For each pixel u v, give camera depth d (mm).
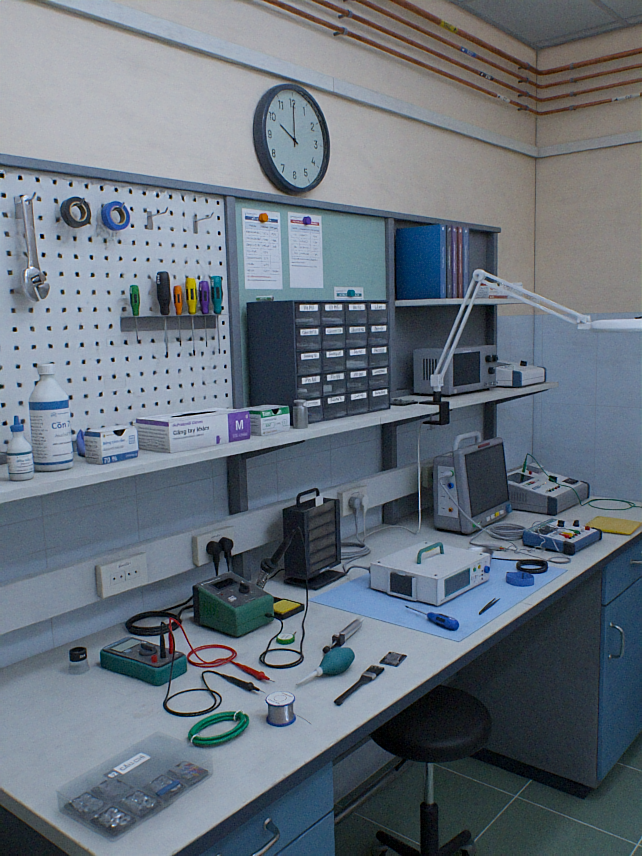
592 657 2510
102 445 1532
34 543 1702
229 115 2050
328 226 2335
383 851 2323
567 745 2607
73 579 1692
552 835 2432
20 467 1392
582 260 3369
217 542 1952
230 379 2068
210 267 1987
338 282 2390
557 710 2614
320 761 1301
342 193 2431
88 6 1686
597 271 3334
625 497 3381
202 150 1988
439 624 1800
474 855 2336
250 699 1486
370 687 1520
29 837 1204
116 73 1779
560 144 3342
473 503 2530
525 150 3312
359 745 2406
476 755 2856
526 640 2654
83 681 1581
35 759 1301
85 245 1706
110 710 1459
